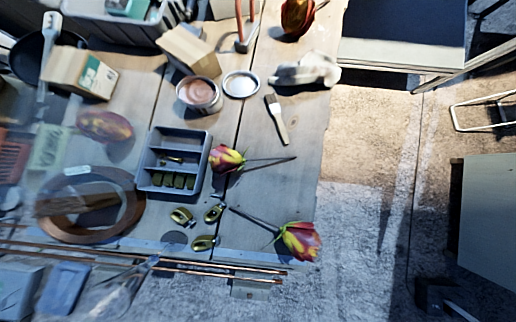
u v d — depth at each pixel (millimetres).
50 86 599
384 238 815
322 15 333
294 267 284
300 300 786
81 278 767
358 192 838
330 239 814
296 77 267
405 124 873
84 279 777
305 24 307
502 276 604
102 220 292
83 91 275
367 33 671
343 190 838
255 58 323
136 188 280
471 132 869
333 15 333
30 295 753
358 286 793
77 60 254
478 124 873
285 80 287
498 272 615
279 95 316
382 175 846
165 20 266
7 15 657
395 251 809
